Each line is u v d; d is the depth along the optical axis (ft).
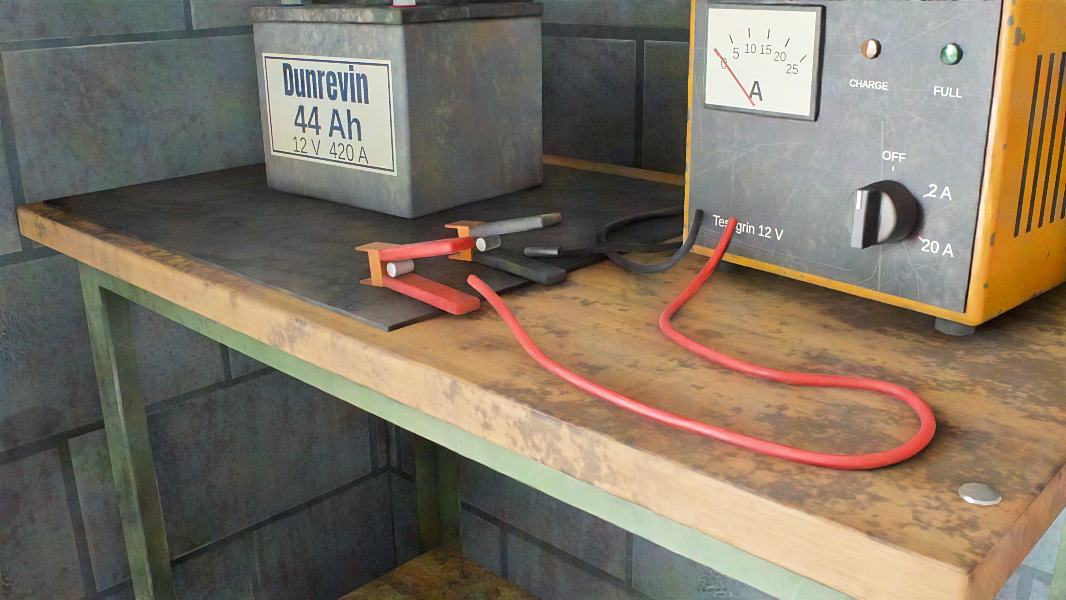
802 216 2.005
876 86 1.815
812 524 1.258
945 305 1.804
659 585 3.918
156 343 3.983
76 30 3.486
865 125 1.850
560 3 3.559
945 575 1.144
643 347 1.827
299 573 4.782
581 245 2.455
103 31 3.558
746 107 2.034
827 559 1.254
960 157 1.721
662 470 1.416
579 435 1.518
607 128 3.549
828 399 1.595
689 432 1.485
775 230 2.064
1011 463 1.377
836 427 1.497
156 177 3.829
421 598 4.253
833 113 1.897
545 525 4.323
